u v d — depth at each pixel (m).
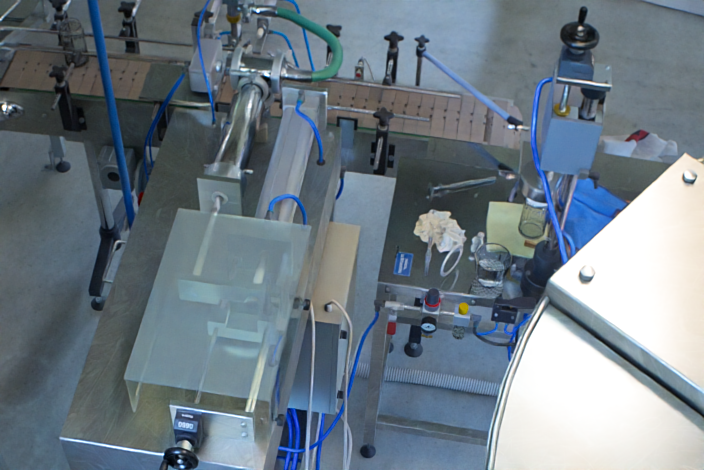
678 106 4.294
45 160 4.173
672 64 4.423
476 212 2.876
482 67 4.409
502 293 2.739
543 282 2.718
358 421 3.562
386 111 2.887
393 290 2.780
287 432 3.168
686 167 1.267
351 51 4.463
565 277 1.184
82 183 4.107
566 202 2.497
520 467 1.100
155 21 4.580
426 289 2.755
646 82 4.365
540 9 4.600
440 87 4.348
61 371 3.677
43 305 3.818
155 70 2.789
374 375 3.115
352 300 3.000
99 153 3.322
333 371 2.849
